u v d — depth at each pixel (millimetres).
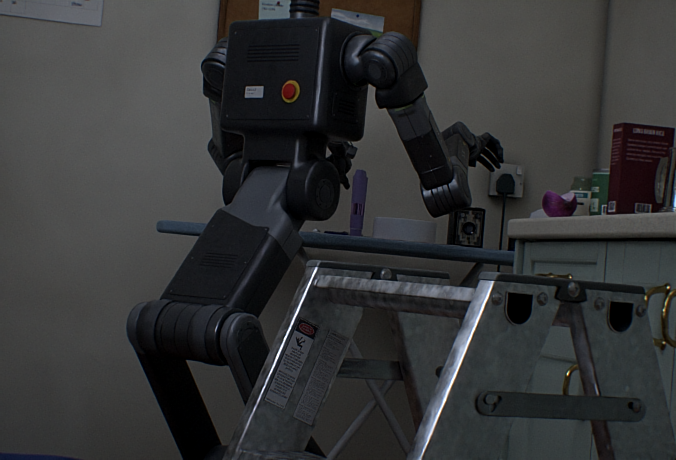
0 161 3842
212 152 3695
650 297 2502
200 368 3956
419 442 1546
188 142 3960
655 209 2741
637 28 4063
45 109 3872
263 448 1881
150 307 3085
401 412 4087
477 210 3806
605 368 1639
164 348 3047
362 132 3248
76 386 3877
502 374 1575
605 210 3019
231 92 3283
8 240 3843
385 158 4090
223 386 3970
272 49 3224
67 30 3889
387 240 3642
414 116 3178
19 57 3858
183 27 3963
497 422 1573
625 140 2733
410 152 3222
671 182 2598
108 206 3906
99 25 3907
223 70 3390
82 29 3898
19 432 3840
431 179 3246
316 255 4038
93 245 3895
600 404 1631
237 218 3187
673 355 2473
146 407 3920
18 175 3852
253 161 3280
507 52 4182
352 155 3761
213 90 3465
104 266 3901
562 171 4215
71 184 3884
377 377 1994
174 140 3951
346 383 4052
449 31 4142
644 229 2539
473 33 4159
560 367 2925
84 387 3882
